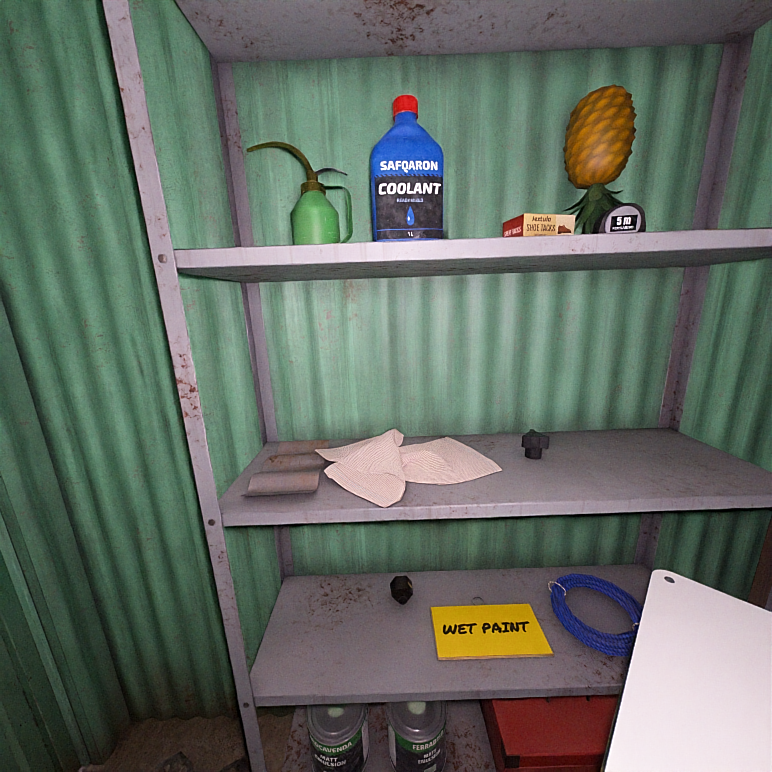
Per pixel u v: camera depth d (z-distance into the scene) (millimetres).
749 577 946
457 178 690
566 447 725
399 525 894
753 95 658
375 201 529
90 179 686
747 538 908
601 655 682
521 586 852
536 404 812
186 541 907
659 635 394
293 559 921
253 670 678
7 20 620
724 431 830
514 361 782
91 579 928
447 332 766
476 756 844
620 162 592
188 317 754
